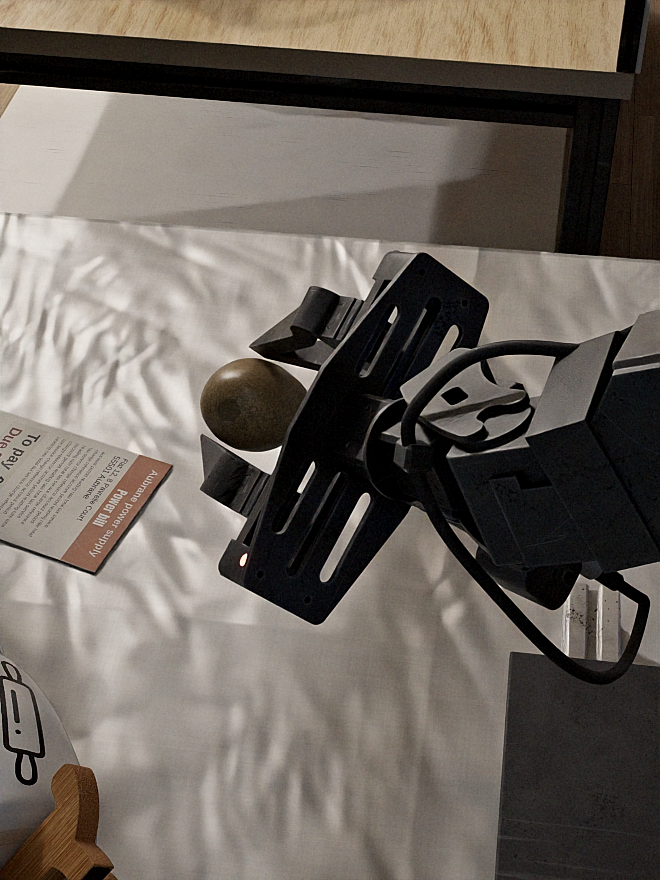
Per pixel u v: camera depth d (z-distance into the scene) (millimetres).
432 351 584
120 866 739
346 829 752
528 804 720
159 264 1092
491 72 1596
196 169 2378
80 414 977
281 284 1073
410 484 534
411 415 495
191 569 879
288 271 1084
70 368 1010
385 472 541
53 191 2339
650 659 827
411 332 598
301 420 559
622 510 449
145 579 874
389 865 738
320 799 765
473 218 2272
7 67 1717
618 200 2702
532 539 473
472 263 1088
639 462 438
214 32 1644
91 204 2312
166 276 1082
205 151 2415
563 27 1641
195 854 743
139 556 887
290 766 780
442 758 782
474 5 1679
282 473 559
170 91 1693
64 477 933
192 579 873
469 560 508
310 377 1000
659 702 762
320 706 807
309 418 561
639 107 2927
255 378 649
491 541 485
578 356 469
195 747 789
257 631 845
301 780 774
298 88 1674
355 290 1067
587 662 781
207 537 897
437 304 585
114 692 816
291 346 636
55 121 2486
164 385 996
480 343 1023
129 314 1051
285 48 1618
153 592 867
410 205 2299
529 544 474
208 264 1092
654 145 2830
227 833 752
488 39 1624
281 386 654
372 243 1107
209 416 655
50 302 1062
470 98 1646
